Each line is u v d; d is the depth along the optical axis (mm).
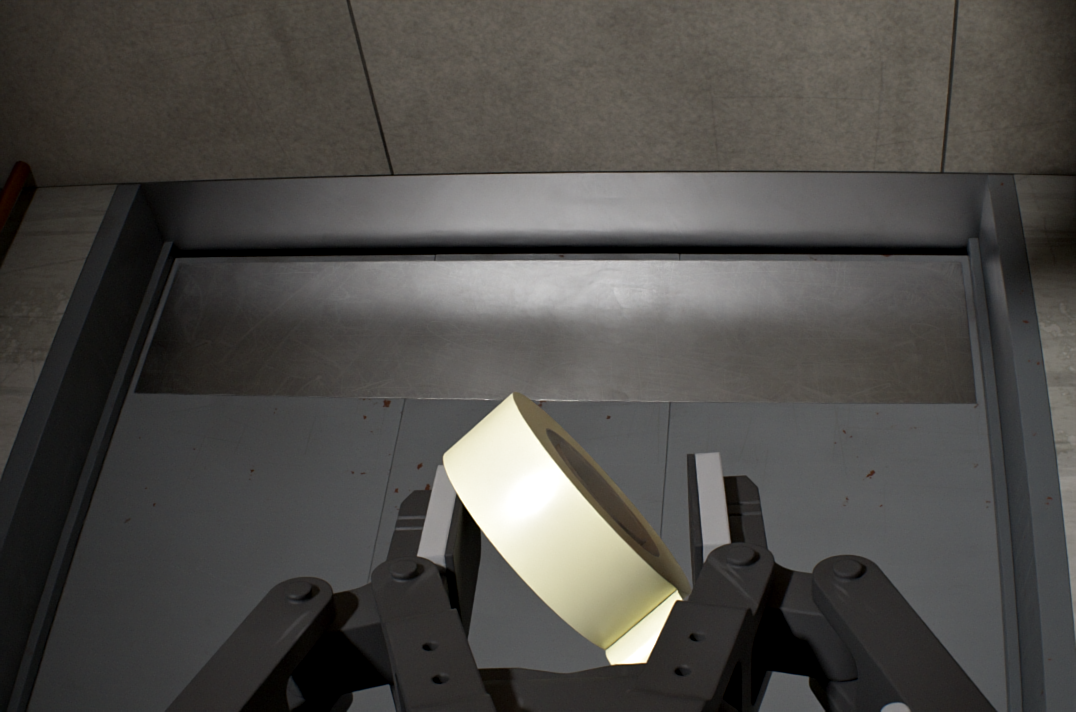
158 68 1497
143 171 1621
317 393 1548
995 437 1379
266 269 1683
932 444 1408
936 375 1462
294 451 1501
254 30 1445
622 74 1441
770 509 1384
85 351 1503
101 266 1553
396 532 275
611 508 306
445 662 219
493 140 1531
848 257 1586
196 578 1409
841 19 1353
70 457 1466
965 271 1551
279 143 1566
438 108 1504
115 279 1576
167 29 1453
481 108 1498
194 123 1555
